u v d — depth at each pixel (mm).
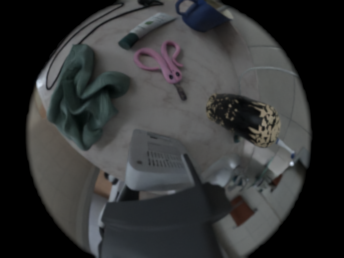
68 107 65
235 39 69
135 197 87
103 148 161
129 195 80
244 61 108
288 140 82
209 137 242
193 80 154
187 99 170
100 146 156
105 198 1393
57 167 288
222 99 142
